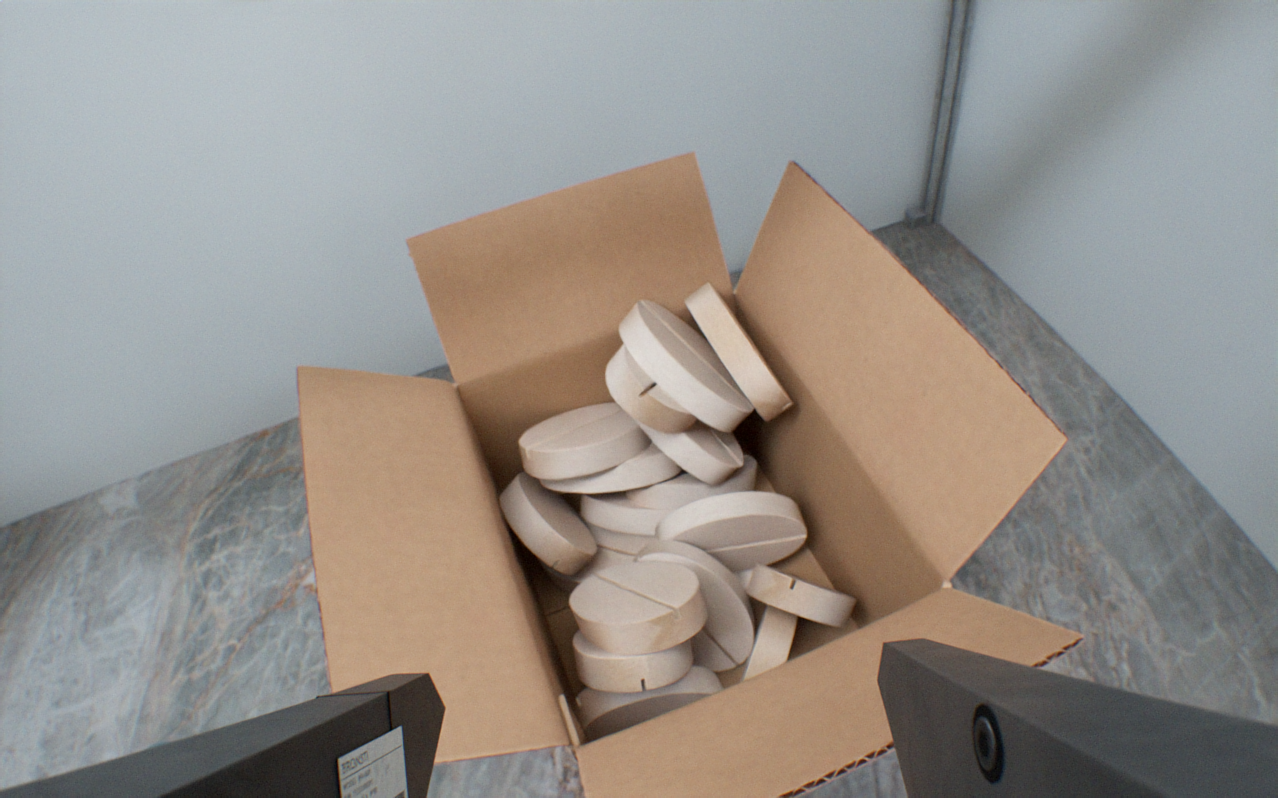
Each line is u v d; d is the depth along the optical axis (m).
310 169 0.550
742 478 0.537
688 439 0.490
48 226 0.488
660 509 0.521
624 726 0.433
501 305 0.491
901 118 0.720
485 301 0.487
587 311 0.506
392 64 0.517
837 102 0.681
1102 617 0.497
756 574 0.465
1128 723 0.052
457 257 0.476
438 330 0.484
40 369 0.565
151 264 0.548
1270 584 0.488
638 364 0.470
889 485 0.401
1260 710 0.428
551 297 0.498
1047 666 0.480
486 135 0.587
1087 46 0.522
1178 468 0.571
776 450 0.562
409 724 0.105
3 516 0.652
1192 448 0.558
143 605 0.585
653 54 0.586
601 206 0.492
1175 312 0.535
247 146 0.516
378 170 0.574
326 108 0.521
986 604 0.325
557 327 0.504
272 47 0.473
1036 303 0.706
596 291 0.505
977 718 0.070
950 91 0.689
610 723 0.424
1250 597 0.485
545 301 0.498
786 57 0.628
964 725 0.075
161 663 0.546
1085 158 0.574
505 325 0.494
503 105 0.574
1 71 0.400
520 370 0.507
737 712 0.314
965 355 0.349
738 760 0.274
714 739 0.297
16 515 0.658
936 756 0.085
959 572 0.539
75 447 0.635
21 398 0.575
